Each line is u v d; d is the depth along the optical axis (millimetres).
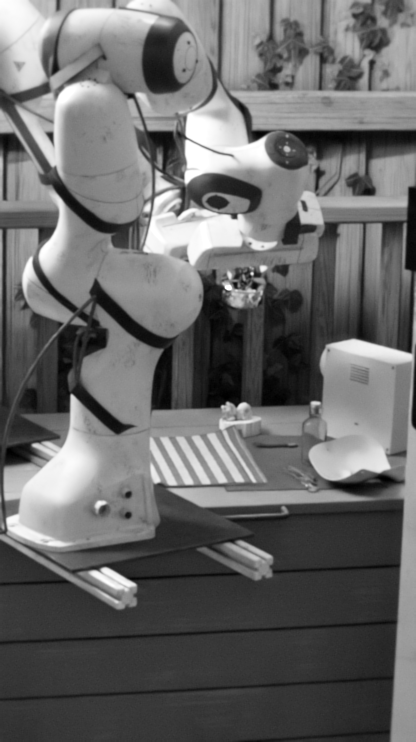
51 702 3333
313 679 3409
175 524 3084
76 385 2995
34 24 3413
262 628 3370
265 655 3382
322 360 3625
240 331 4155
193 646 3354
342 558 3364
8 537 3090
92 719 3354
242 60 4038
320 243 3797
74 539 2986
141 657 3342
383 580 3387
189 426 3684
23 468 3435
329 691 3420
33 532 3004
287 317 4186
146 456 3047
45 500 2990
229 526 3081
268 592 3355
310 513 3316
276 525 3328
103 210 2889
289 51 4030
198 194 3224
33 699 3329
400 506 3340
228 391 4183
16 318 4087
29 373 2941
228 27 4020
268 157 3190
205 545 3013
